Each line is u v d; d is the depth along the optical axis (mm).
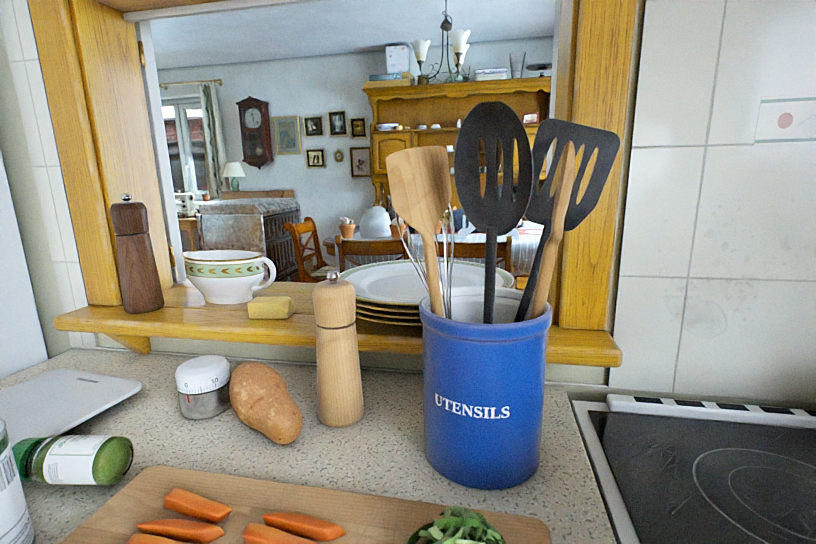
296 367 641
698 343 520
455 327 355
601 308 525
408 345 526
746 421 487
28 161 672
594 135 397
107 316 635
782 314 493
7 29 618
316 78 4493
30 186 682
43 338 707
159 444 464
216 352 681
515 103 4130
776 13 432
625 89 467
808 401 509
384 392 562
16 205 697
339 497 353
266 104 4616
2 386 604
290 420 449
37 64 621
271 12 3219
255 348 664
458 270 707
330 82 4472
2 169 641
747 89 451
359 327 565
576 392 573
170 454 447
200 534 310
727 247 489
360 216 4739
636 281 518
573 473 405
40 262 714
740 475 404
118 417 518
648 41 460
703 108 463
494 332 346
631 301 525
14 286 661
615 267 526
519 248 2437
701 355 522
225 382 521
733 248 488
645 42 460
